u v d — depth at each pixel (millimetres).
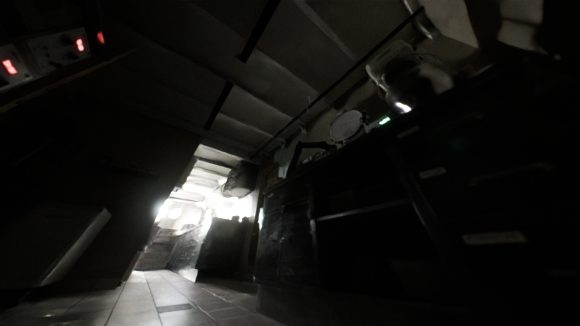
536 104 425
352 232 972
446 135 553
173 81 2129
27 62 716
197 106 2480
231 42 1740
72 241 1247
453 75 733
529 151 400
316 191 977
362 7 1493
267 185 3167
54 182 1703
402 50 1000
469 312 365
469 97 552
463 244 416
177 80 2116
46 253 1154
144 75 2055
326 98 2196
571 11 558
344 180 1215
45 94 1837
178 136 2784
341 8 1499
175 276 2691
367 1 1458
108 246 1688
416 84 780
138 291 1510
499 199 403
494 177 426
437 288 462
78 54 906
